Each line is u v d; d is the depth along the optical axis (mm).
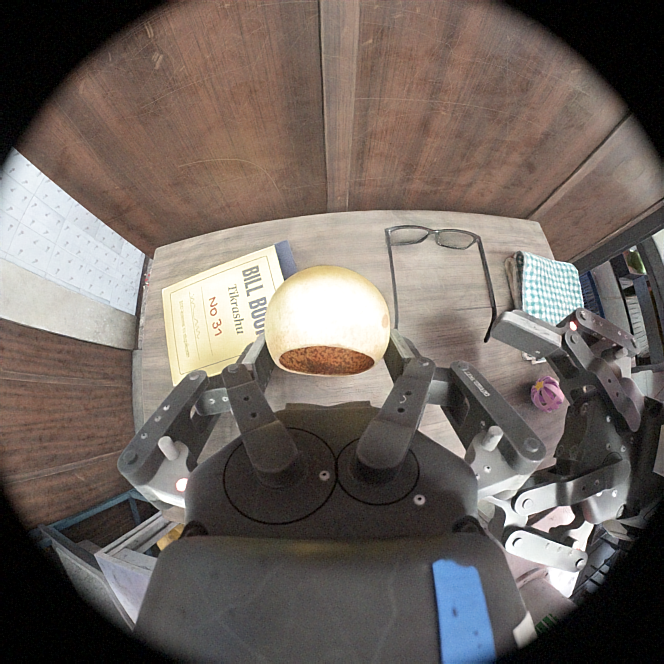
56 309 574
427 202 311
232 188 246
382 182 269
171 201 235
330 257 281
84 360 739
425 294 270
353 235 288
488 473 51
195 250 287
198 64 89
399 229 249
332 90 137
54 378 540
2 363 288
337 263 279
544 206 278
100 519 533
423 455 55
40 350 484
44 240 478
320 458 57
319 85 135
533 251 288
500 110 140
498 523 67
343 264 278
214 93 121
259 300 258
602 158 137
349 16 69
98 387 806
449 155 217
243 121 159
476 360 252
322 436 64
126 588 134
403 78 127
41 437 404
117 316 992
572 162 173
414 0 52
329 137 191
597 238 354
